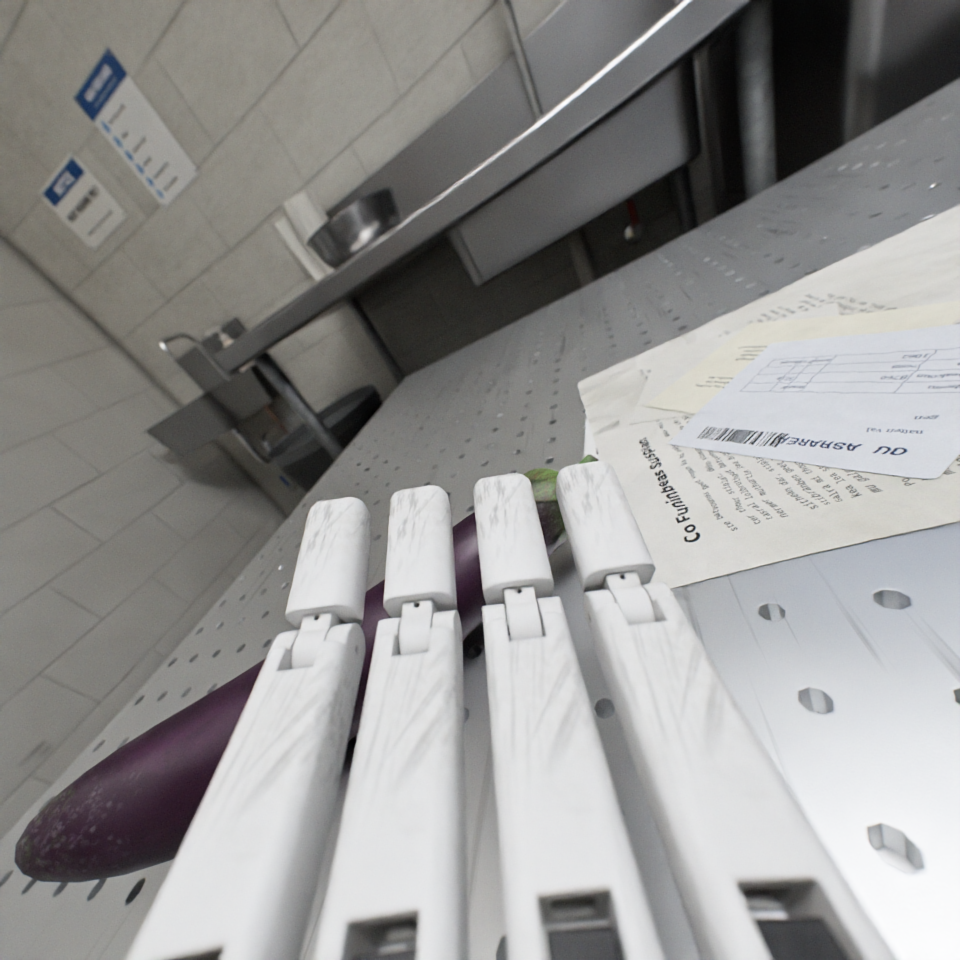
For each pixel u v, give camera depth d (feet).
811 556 0.414
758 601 0.404
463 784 0.192
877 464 0.455
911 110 1.409
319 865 0.182
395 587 0.259
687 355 0.866
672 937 0.274
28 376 5.178
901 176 1.044
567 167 2.451
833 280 0.811
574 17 3.444
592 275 3.380
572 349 1.279
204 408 4.916
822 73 2.101
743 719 0.177
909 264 0.729
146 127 4.453
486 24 3.586
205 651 0.907
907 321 0.615
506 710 0.192
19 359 5.166
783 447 0.537
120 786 0.424
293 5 3.744
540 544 0.272
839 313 0.717
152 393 6.302
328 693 0.215
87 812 0.417
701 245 1.465
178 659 0.941
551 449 0.848
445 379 1.809
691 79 2.217
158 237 5.087
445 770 0.176
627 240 4.267
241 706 0.450
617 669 0.206
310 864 0.175
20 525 4.721
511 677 0.205
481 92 3.766
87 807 0.419
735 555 0.452
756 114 2.084
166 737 0.450
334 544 0.287
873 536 0.400
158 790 0.417
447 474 1.006
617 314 1.330
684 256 1.465
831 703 0.328
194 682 0.825
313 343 5.563
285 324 2.921
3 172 5.006
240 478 7.147
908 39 1.874
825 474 0.478
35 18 4.169
